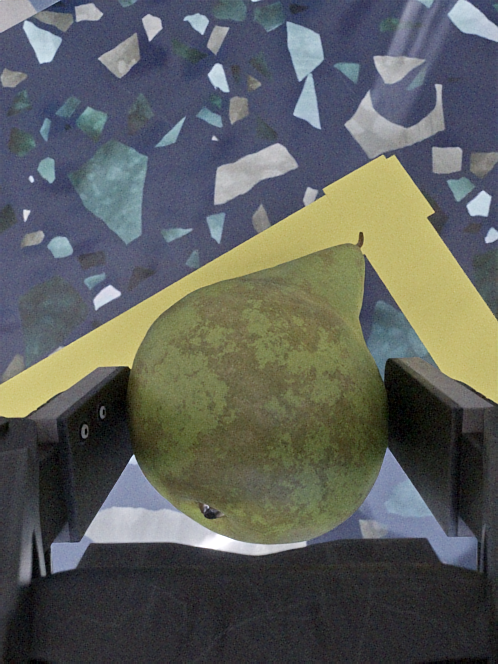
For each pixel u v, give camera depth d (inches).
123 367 4.03
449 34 9.01
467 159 8.60
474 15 9.06
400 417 3.75
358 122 8.81
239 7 9.30
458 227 8.41
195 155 8.84
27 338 8.42
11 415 8.21
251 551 7.70
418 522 7.66
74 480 2.89
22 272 8.62
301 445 3.06
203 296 3.75
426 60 8.95
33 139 9.04
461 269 8.27
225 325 3.39
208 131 8.91
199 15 9.31
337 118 8.84
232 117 8.93
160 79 9.13
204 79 9.09
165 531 7.80
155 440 3.33
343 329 3.61
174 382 3.32
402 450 3.73
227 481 3.11
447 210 8.47
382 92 8.88
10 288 8.59
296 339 3.29
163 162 8.85
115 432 3.73
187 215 8.66
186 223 8.64
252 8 9.29
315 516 3.23
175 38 9.25
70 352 8.34
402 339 8.14
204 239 8.57
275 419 3.07
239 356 3.23
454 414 2.72
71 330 8.41
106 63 9.23
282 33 9.17
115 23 9.36
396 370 3.82
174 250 8.57
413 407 3.42
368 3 9.19
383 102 8.85
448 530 2.85
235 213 8.63
